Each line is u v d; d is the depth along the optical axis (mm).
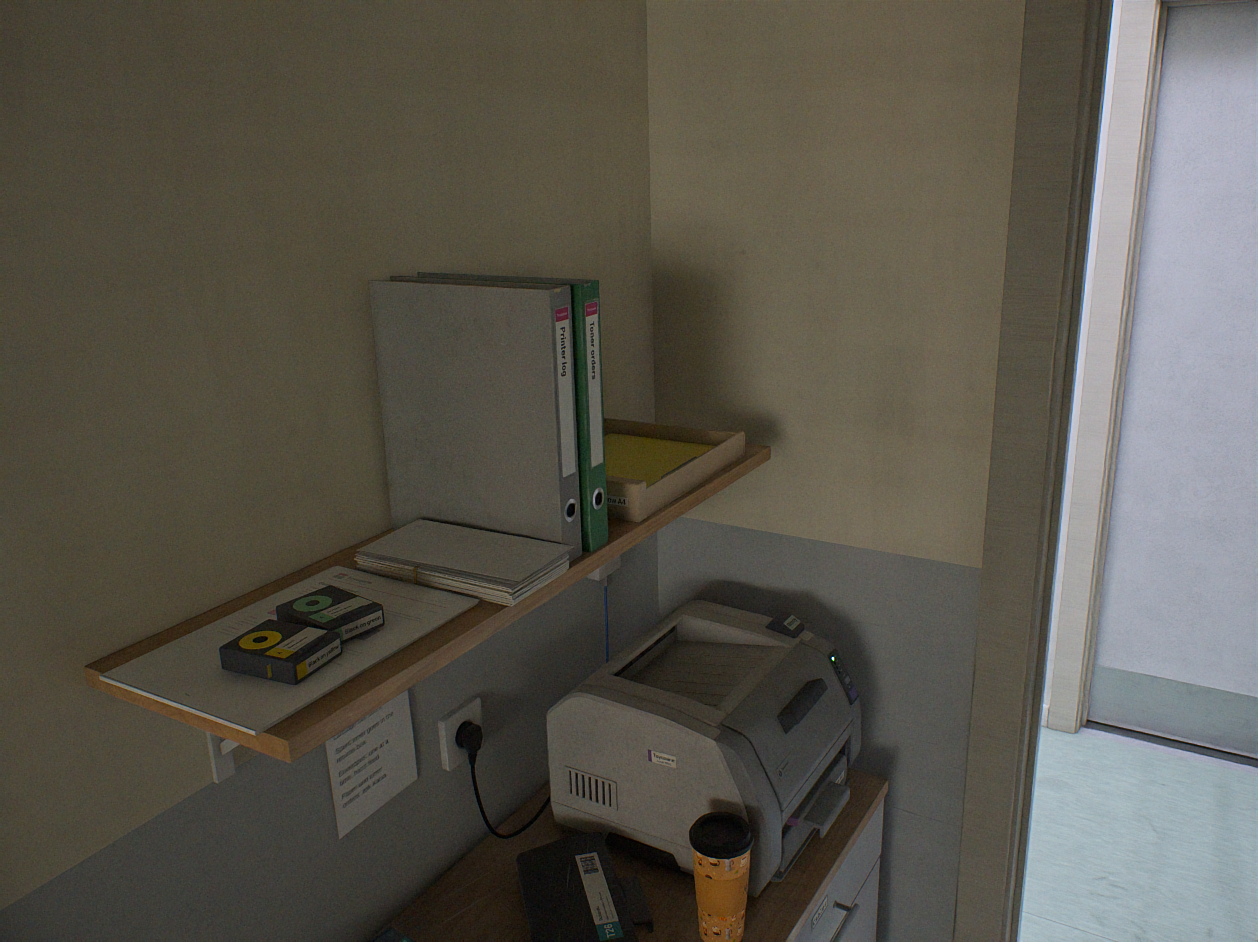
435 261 1374
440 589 1168
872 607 1805
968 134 1523
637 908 1391
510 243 1502
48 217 938
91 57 952
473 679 1563
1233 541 2957
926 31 1514
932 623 1756
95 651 1033
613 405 1799
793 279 1719
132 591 1059
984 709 1733
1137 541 3088
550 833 1622
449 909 1468
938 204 1570
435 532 1255
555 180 1573
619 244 1748
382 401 1303
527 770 1720
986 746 1749
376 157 1262
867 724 1872
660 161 1784
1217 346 2847
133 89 990
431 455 1285
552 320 1142
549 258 1586
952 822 1838
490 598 1136
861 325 1681
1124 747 3170
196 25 1037
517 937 1412
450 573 1150
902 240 1612
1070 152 1447
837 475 1772
